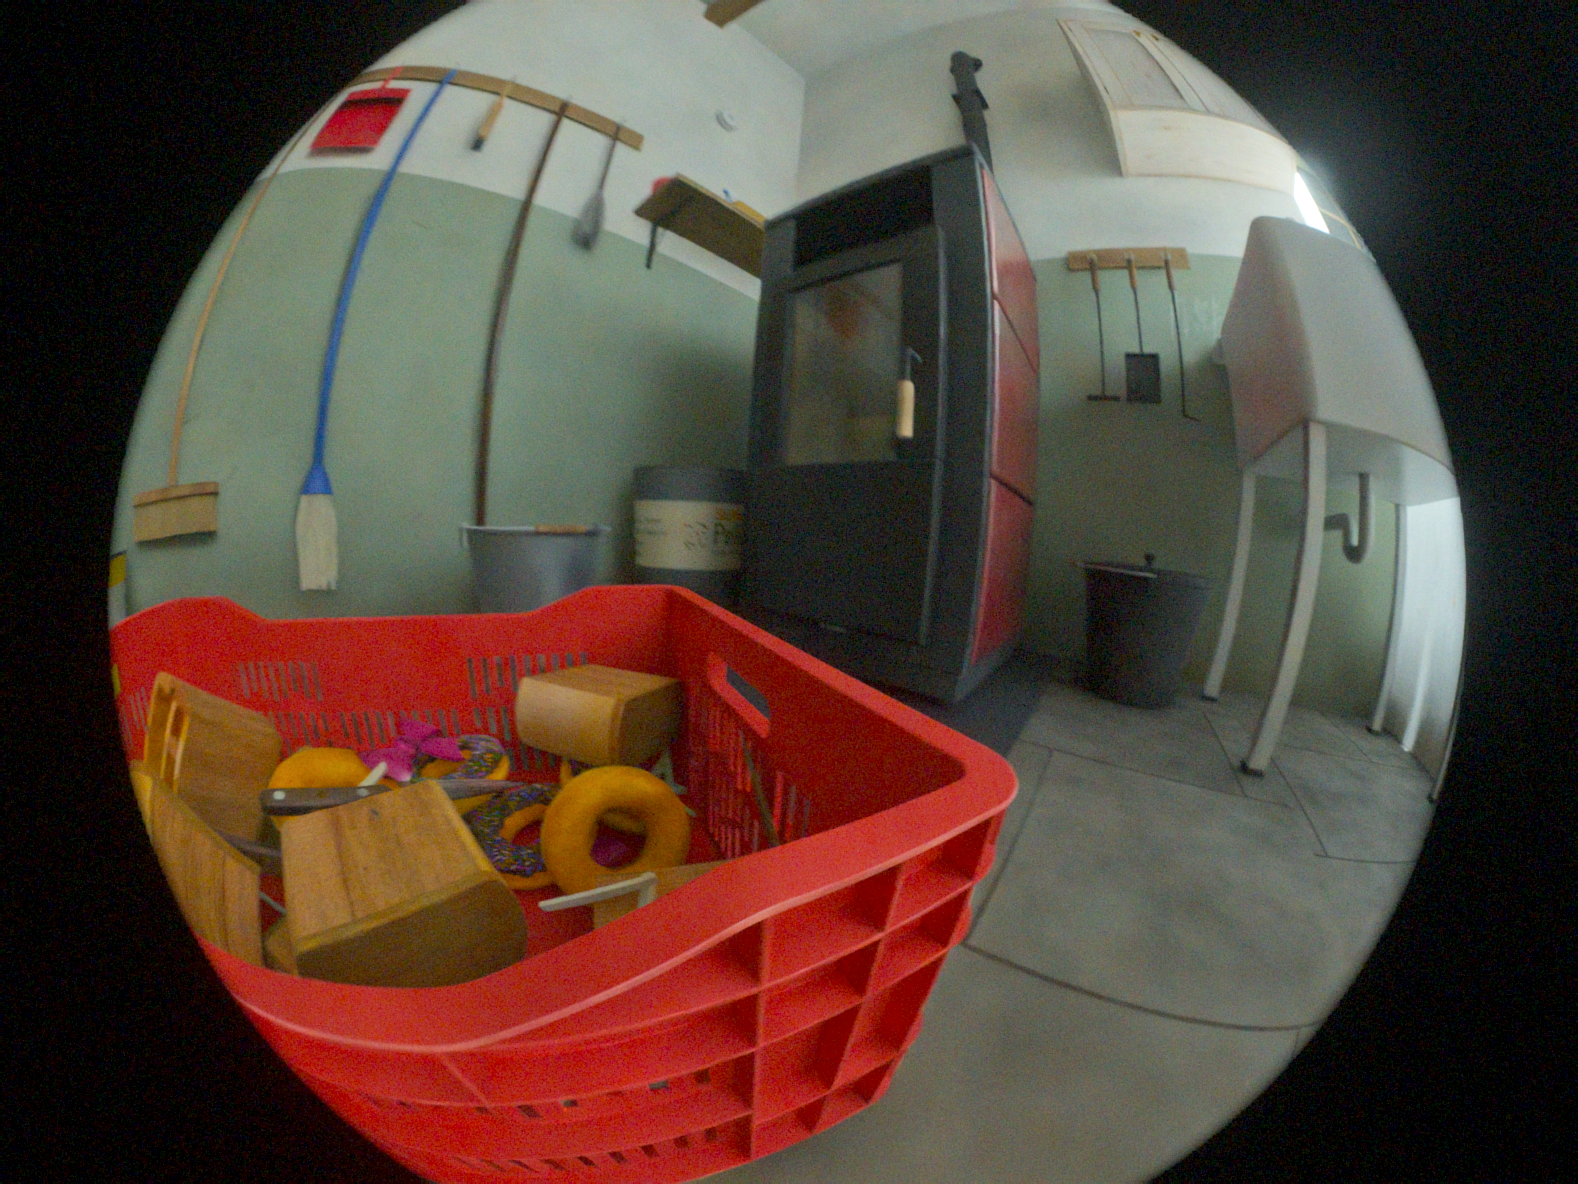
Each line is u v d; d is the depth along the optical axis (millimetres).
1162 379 809
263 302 369
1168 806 379
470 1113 51
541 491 1036
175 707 84
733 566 1124
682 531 1042
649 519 1057
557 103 676
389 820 150
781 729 222
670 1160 92
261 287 347
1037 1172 73
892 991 122
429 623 325
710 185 1175
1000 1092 131
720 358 1397
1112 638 718
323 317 509
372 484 706
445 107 466
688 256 1200
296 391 514
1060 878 301
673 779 429
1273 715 385
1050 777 473
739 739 276
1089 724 629
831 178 1353
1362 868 148
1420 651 290
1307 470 332
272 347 433
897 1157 102
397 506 761
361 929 89
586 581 798
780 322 773
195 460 341
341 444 630
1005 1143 98
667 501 1029
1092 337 909
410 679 321
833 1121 120
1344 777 315
